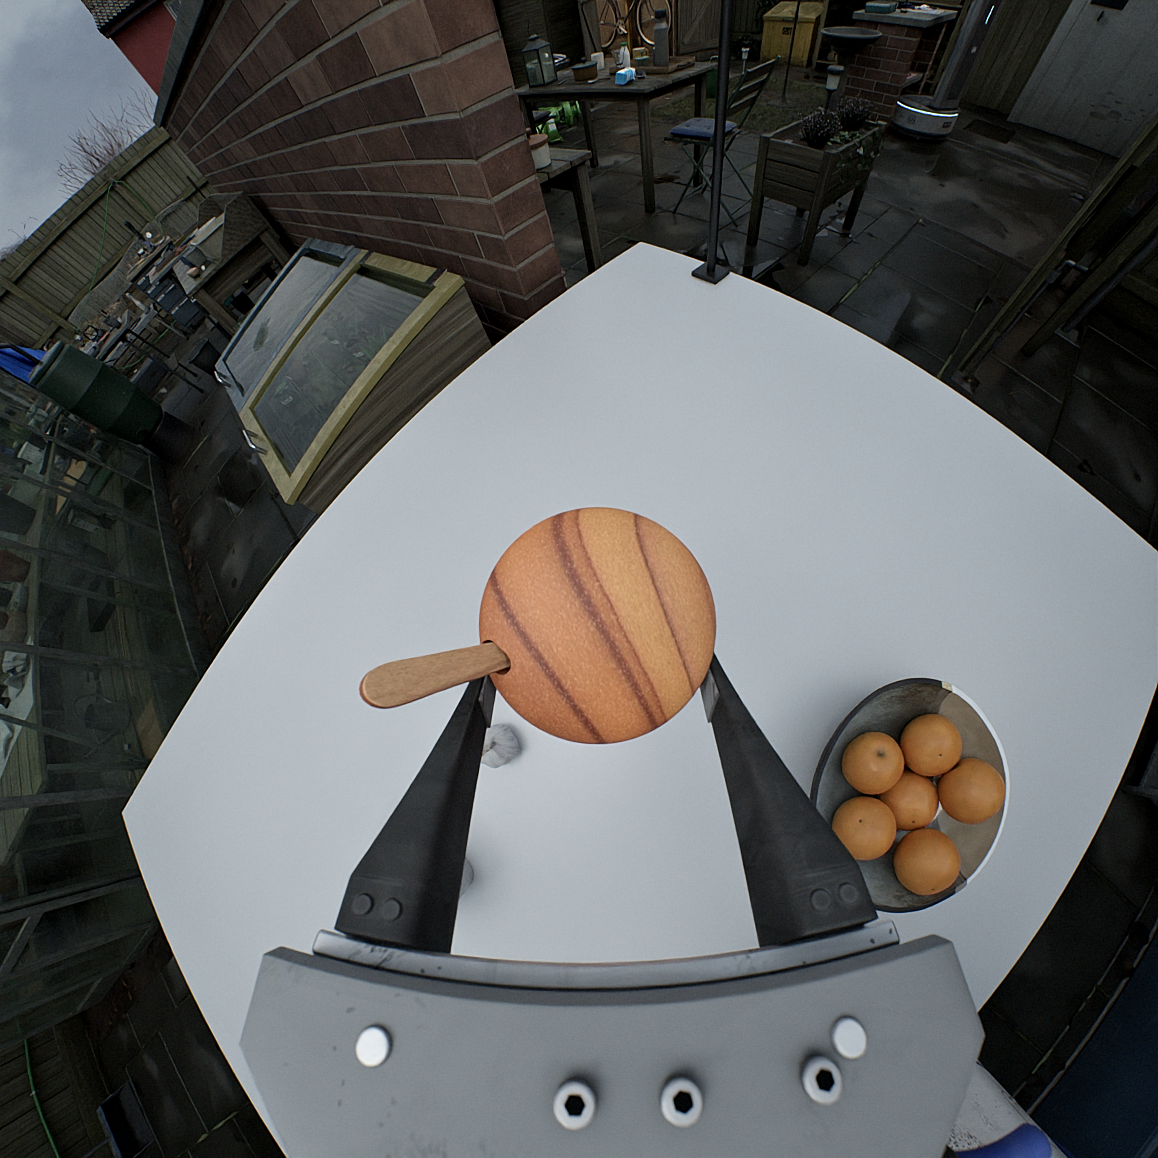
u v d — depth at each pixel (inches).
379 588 23.30
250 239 49.91
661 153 88.94
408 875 2.70
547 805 18.13
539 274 27.97
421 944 2.36
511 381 26.06
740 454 21.29
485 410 25.68
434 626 21.85
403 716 20.74
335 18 11.92
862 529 18.79
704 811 16.74
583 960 15.50
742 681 18.08
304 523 66.32
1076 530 15.70
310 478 26.89
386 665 3.61
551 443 23.79
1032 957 26.85
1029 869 12.04
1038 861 12.02
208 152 42.21
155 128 96.44
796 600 18.57
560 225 81.12
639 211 77.82
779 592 18.85
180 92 28.50
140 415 72.38
